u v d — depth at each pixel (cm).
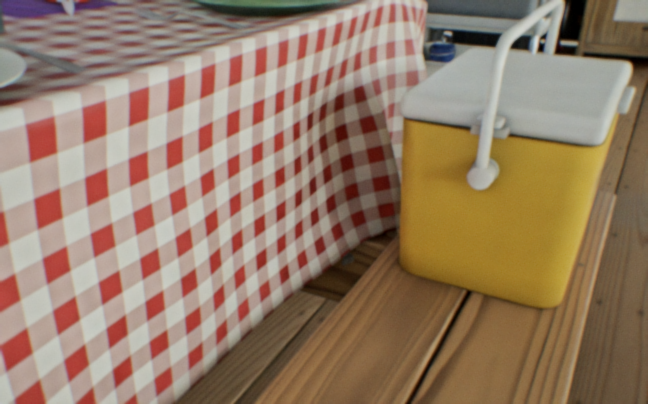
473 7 238.7
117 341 61.4
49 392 54.5
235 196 74.3
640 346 146.5
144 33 78.2
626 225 200.0
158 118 58.6
